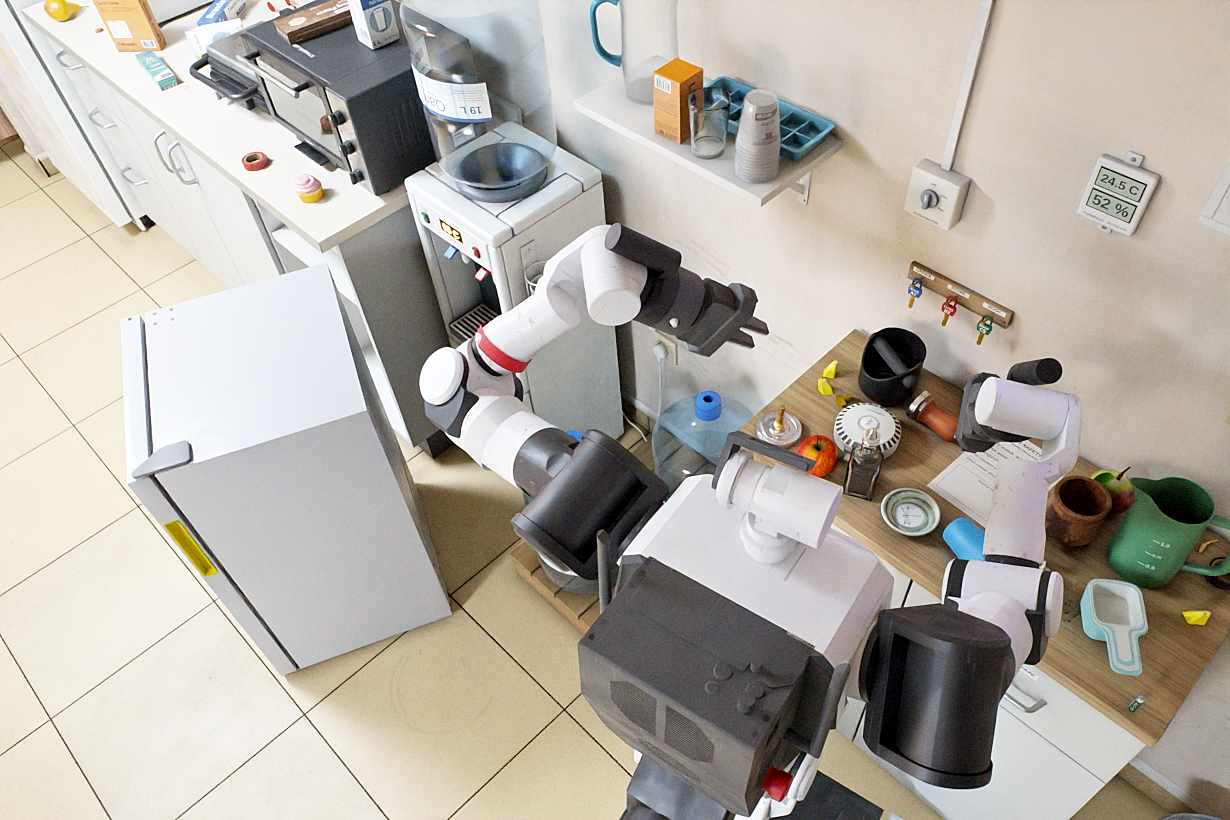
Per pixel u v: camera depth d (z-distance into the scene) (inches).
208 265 126.51
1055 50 49.47
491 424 45.27
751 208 74.70
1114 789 81.97
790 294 77.44
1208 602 56.56
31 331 128.65
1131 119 48.68
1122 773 82.00
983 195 58.04
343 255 84.56
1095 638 55.21
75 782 87.54
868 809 74.42
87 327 128.57
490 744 87.70
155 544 104.55
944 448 65.18
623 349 104.48
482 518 104.39
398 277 90.80
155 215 133.09
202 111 96.38
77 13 112.32
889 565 61.12
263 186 87.23
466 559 101.03
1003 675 35.86
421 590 90.84
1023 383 49.44
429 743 88.09
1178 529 52.95
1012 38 50.81
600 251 44.88
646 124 66.01
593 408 102.12
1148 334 55.30
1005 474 46.87
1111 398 59.94
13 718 92.02
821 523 34.40
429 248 87.80
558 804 83.81
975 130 55.78
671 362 97.53
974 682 33.99
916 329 69.13
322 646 91.59
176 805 85.63
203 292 132.00
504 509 105.02
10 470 112.69
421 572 88.66
